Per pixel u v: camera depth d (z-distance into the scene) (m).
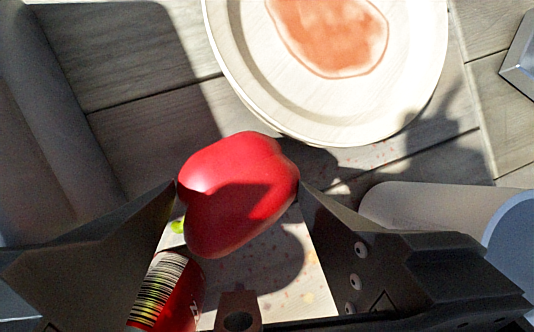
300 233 0.188
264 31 0.142
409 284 0.054
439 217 0.116
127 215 0.079
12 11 0.125
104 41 0.156
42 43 0.139
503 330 0.060
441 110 0.211
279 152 0.129
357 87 0.158
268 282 0.184
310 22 0.149
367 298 0.072
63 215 0.099
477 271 0.056
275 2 0.143
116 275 0.073
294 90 0.148
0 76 0.098
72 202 0.109
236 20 0.134
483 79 0.221
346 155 0.194
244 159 0.114
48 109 0.120
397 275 0.059
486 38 0.220
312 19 0.150
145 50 0.161
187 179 0.110
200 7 0.167
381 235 0.064
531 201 0.109
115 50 0.157
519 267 0.123
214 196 0.106
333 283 0.094
